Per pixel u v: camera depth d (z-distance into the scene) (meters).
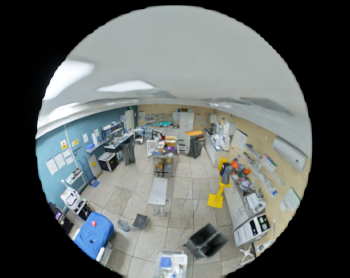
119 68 0.349
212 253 0.871
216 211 2.323
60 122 1.275
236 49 0.150
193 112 6.311
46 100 0.231
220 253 1.141
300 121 0.435
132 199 2.626
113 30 0.081
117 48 0.169
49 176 1.006
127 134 5.020
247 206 1.511
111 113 4.062
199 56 0.263
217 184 3.349
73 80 0.243
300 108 0.254
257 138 2.109
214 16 0.056
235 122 3.446
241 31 0.070
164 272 0.522
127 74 0.481
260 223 1.008
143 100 5.892
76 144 2.223
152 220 2.085
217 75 0.458
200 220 2.111
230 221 1.932
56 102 0.465
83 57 0.131
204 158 5.026
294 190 0.650
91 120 2.850
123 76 0.508
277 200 1.019
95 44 0.103
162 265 0.663
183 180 3.578
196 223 2.035
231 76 0.408
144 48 0.208
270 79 0.224
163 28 0.115
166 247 1.424
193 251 1.206
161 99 5.793
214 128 5.958
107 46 0.138
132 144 4.327
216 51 0.200
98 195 2.434
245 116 2.133
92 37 0.069
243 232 1.206
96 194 2.443
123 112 5.130
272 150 1.499
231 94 1.078
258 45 0.085
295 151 0.733
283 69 0.101
